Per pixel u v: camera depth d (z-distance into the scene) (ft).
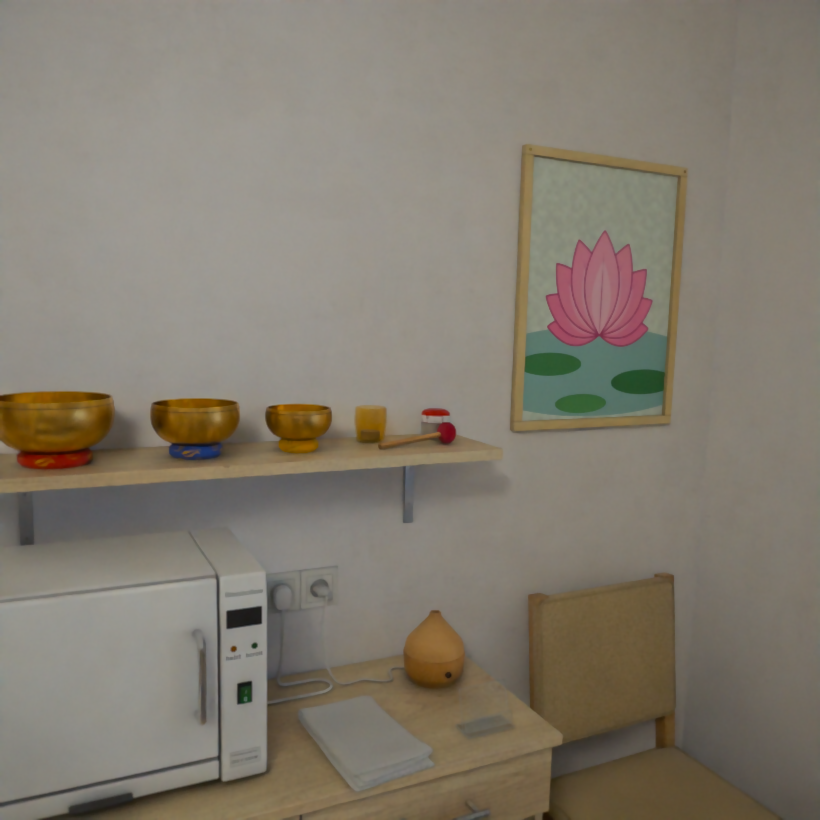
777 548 6.185
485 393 5.741
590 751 6.687
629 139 6.019
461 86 5.332
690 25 6.139
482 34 5.351
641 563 6.658
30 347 4.371
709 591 6.841
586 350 6.061
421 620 5.753
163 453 4.521
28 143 4.233
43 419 3.821
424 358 5.480
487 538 5.918
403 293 5.344
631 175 6.034
